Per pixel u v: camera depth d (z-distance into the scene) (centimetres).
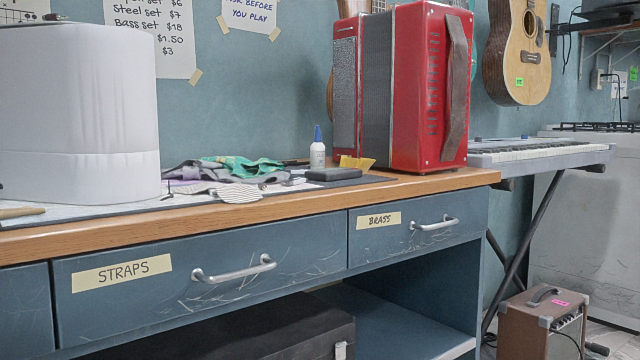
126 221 57.2
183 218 61.4
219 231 65.8
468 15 102.9
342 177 90.4
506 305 154.0
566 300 157.9
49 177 65.4
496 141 160.4
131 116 65.2
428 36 95.0
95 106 62.7
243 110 127.3
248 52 126.3
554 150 148.5
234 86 124.7
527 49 182.8
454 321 121.5
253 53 127.3
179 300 62.8
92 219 58.1
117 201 65.2
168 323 64.0
